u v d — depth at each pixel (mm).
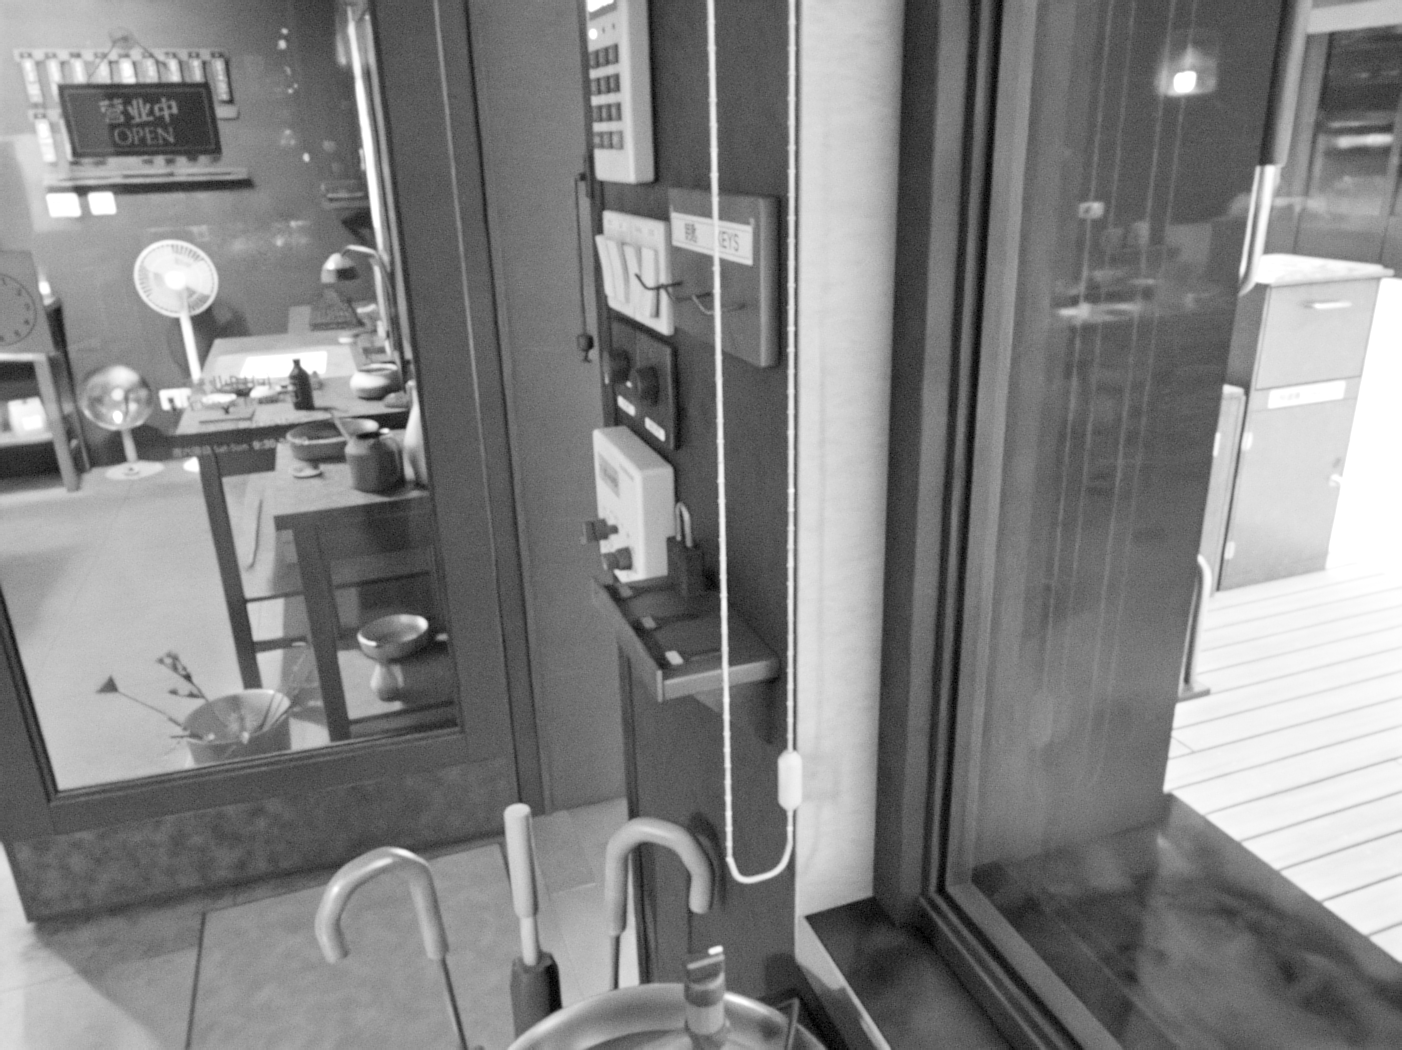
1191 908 764
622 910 938
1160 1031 662
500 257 1932
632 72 781
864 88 572
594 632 2262
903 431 631
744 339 653
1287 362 3166
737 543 760
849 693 703
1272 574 3444
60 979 1934
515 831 1051
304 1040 1782
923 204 575
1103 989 695
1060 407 693
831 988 711
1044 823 817
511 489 2094
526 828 1055
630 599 806
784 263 614
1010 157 576
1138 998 687
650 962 1266
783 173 598
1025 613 740
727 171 677
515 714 2259
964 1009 670
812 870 743
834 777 722
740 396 712
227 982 1910
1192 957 720
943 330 597
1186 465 748
